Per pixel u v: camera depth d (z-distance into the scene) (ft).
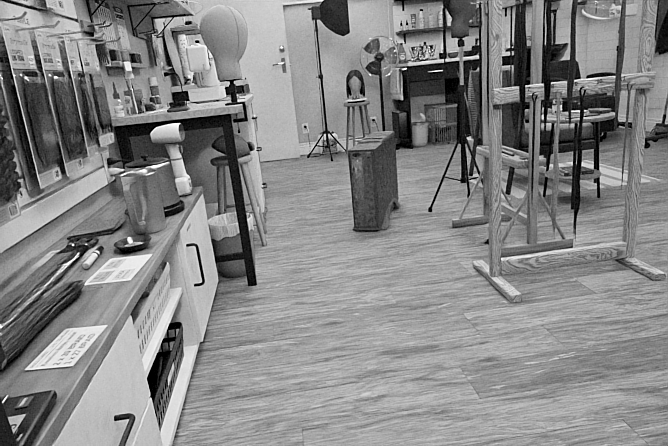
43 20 4.882
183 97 10.887
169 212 5.151
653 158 12.513
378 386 4.702
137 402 3.103
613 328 5.256
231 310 6.578
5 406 2.089
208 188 10.007
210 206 9.837
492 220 6.287
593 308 5.696
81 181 5.296
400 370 4.913
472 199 10.555
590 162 12.712
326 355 5.306
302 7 17.247
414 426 4.136
